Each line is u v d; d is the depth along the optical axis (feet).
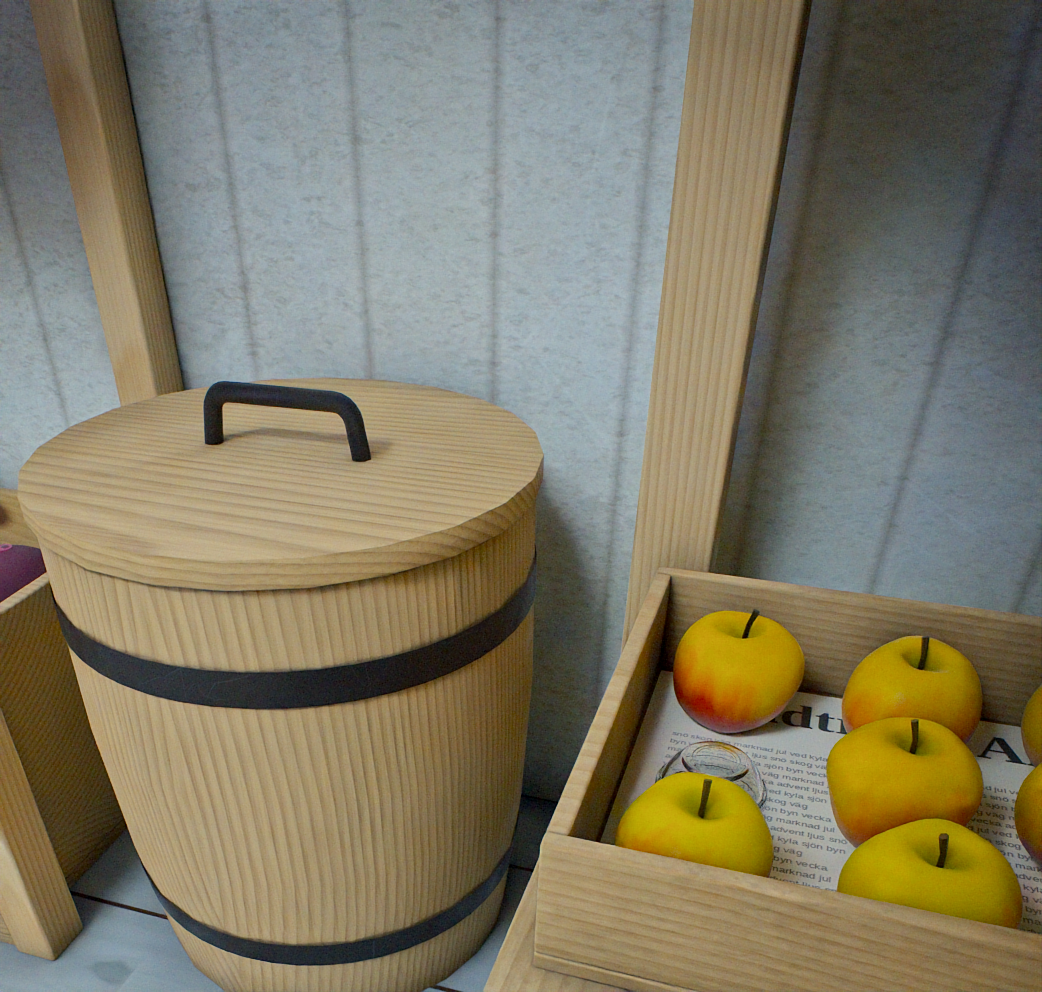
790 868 1.571
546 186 1.953
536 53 1.825
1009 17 1.591
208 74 2.027
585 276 2.031
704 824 1.342
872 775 1.463
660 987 1.393
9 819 2.198
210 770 1.813
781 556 2.260
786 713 1.918
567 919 1.369
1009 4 1.581
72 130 2.056
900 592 2.222
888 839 1.324
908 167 1.751
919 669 1.704
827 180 1.800
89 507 1.687
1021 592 2.137
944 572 2.163
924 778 1.439
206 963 2.346
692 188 1.581
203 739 1.770
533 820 2.875
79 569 1.666
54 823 2.548
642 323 2.051
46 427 2.707
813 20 1.671
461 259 2.089
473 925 2.362
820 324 1.946
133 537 1.587
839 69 1.699
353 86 1.955
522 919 1.538
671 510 1.920
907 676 1.648
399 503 1.684
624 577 2.420
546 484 2.337
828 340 1.959
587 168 1.911
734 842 1.332
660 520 1.940
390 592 1.622
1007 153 1.695
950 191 1.752
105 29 1.988
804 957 1.268
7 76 2.161
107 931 2.546
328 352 2.311
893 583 2.215
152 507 1.684
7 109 2.205
